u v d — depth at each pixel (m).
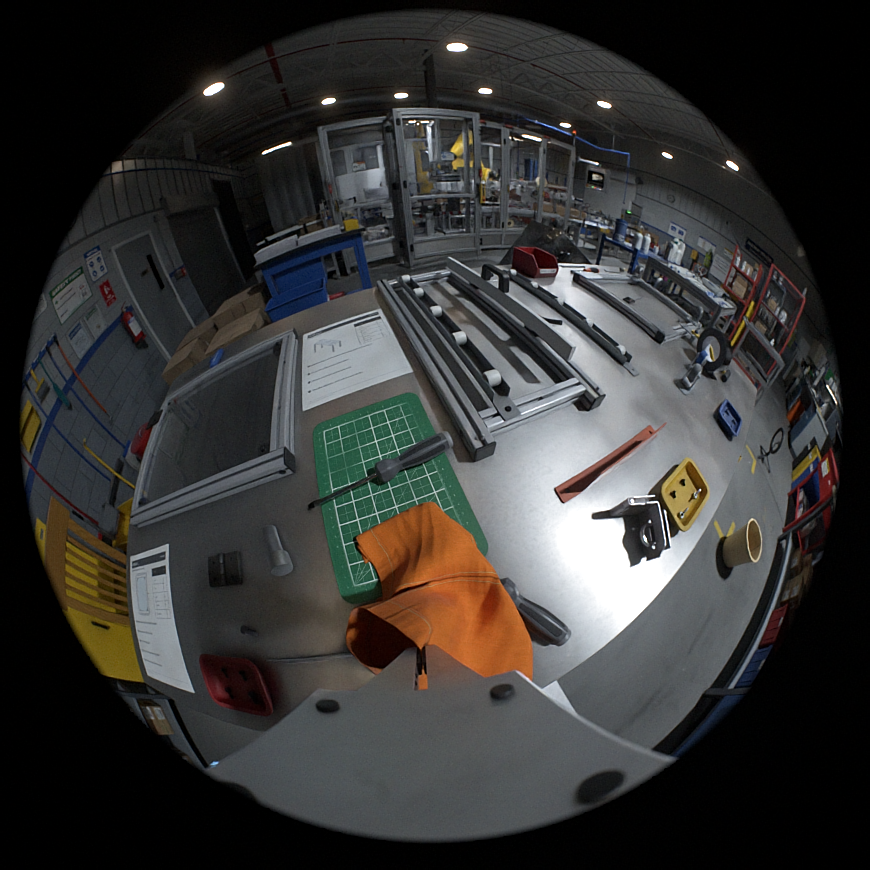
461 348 0.412
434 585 0.204
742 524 0.675
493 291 0.468
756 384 0.967
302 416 0.388
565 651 0.168
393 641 0.178
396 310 0.516
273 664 0.163
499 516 0.275
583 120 3.339
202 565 0.230
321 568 0.246
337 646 0.190
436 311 0.460
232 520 0.279
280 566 0.222
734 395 0.352
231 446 0.361
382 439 0.347
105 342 0.724
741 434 0.279
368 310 0.591
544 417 0.355
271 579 0.233
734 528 0.694
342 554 0.254
